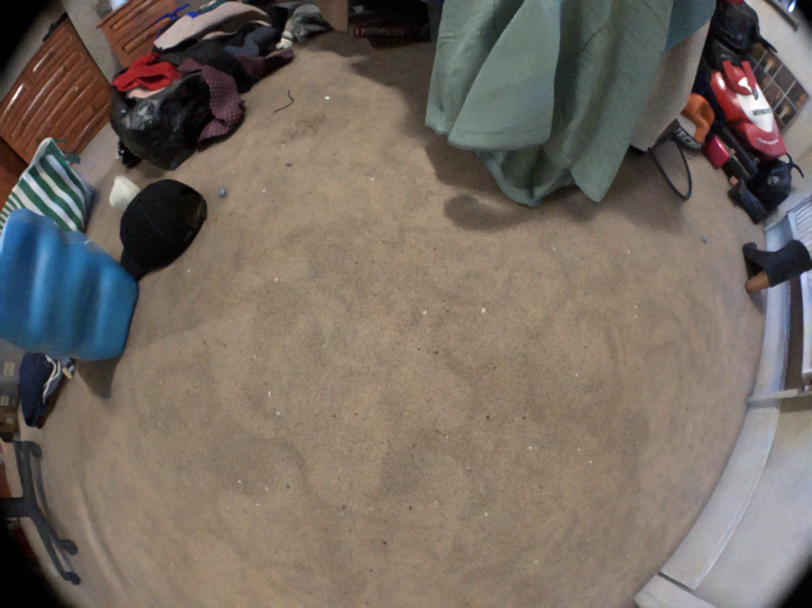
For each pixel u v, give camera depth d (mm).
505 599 194
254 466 253
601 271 346
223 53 380
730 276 359
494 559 221
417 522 241
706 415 266
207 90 366
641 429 270
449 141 262
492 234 358
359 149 409
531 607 183
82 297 187
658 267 353
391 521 241
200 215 349
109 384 260
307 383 291
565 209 379
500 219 367
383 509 246
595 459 262
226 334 306
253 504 235
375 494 252
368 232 356
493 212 370
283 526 228
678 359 302
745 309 333
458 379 298
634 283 341
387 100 462
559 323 320
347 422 279
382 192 378
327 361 301
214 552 195
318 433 273
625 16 106
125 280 283
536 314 323
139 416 252
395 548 228
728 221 420
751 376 280
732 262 373
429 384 295
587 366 302
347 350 306
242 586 178
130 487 202
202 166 413
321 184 384
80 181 309
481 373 300
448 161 402
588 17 121
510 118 208
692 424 264
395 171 392
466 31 185
